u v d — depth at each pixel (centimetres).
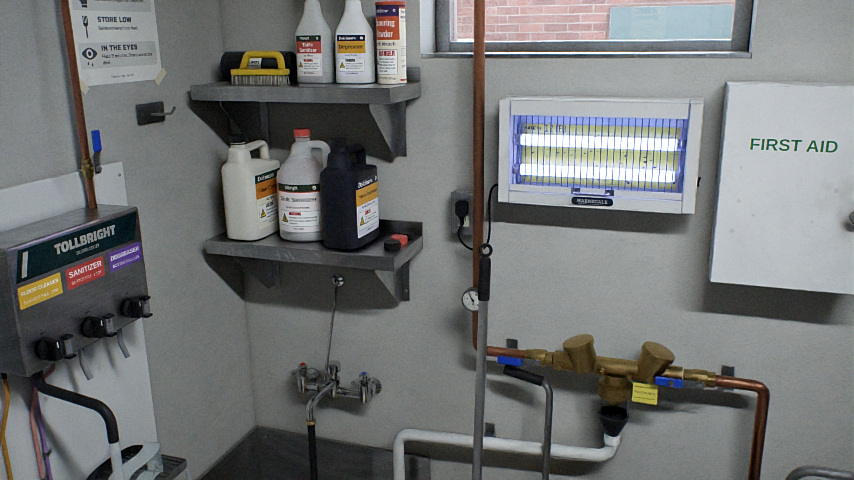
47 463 157.9
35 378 145.2
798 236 160.7
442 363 213.4
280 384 234.9
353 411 228.2
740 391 187.0
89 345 168.2
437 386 216.0
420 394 218.6
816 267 161.2
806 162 156.4
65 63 157.2
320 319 223.3
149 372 190.5
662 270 185.6
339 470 234.4
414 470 224.9
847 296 172.9
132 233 162.2
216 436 221.6
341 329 221.8
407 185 202.4
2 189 143.5
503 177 182.9
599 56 177.2
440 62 190.4
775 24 163.2
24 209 148.6
